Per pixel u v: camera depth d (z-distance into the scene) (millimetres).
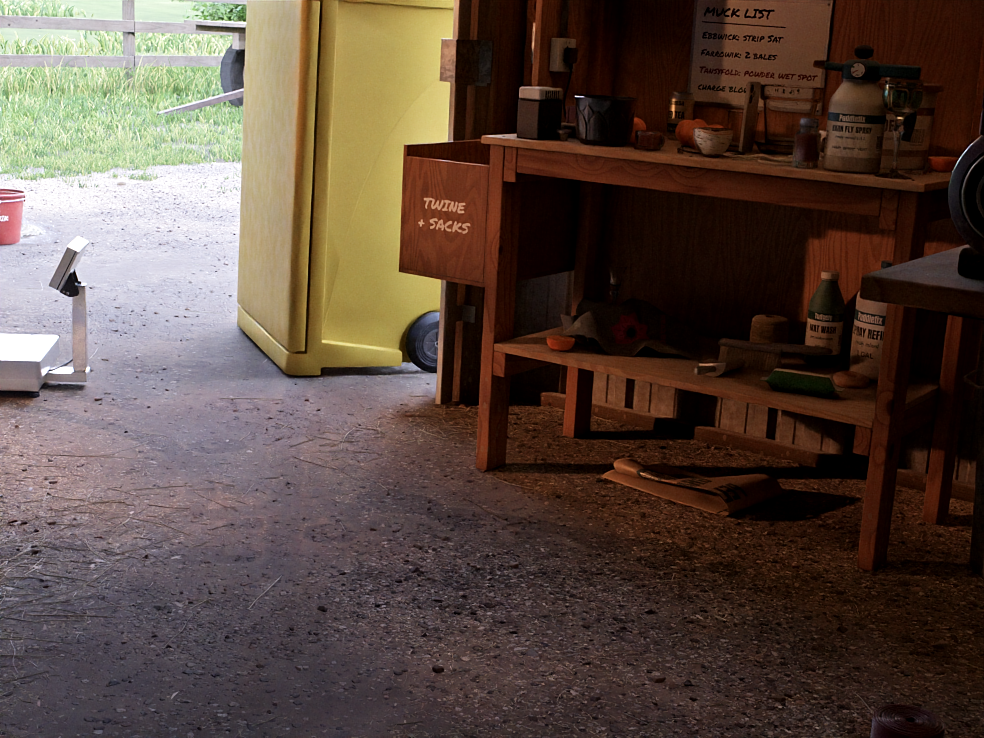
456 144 4035
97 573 3016
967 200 1398
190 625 2790
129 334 5178
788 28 3698
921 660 2812
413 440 4067
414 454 3946
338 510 3473
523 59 4420
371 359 4759
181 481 3620
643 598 3039
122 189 9096
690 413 4263
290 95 4574
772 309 3852
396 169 4675
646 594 3062
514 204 3715
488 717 2488
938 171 3313
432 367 4838
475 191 3755
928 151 3551
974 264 1436
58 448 3833
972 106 3474
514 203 3714
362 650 2721
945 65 3495
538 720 2487
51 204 8261
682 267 3985
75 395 4351
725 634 2881
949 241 3556
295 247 4587
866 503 3234
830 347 3666
